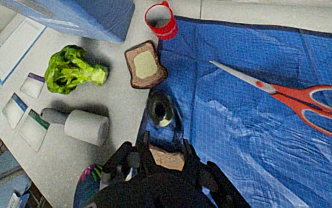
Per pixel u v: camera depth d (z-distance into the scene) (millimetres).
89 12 285
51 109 381
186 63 355
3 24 782
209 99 300
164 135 293
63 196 294
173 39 402
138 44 433
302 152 224
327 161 212
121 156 149
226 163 244
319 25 307
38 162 346
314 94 254
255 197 216
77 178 303
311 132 232
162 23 439
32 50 588
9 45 658
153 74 355
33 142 375
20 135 400
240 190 224
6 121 441
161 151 269
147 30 450
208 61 341
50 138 368
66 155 334
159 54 391
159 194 87
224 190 123
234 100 286
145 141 181
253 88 286
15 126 419
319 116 238
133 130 317
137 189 66
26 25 704
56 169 325
